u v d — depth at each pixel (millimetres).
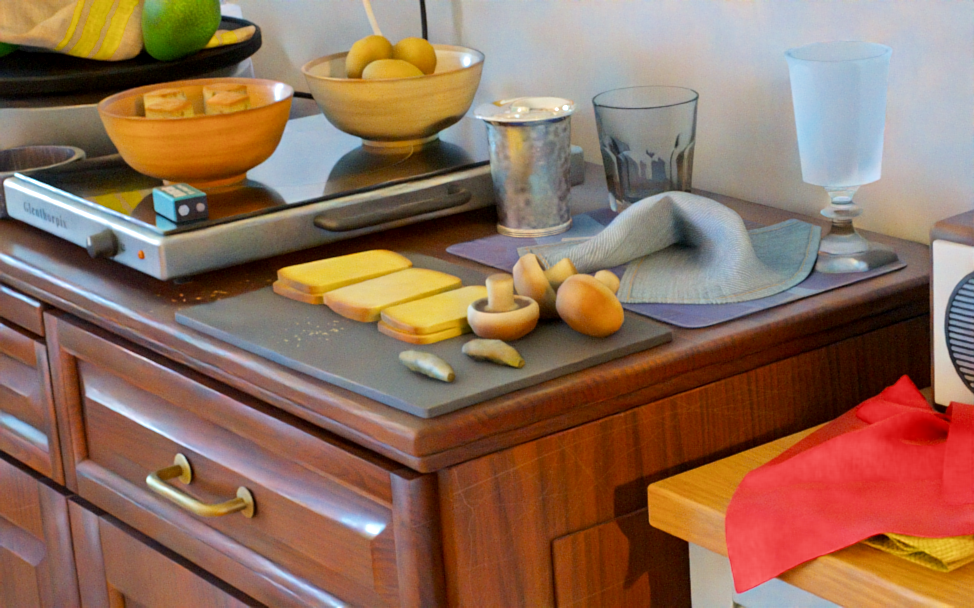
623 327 1464
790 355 1510
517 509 1384
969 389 1419
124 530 1698
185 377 1552
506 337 1438
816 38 1742
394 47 1842
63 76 1907
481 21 2091
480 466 1358
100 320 1643
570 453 1402
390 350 1441
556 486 1400
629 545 1445
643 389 1430
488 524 1371
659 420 1445
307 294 1550
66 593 1815
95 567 1755
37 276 1696
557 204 1708
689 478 1386
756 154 1829
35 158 1923
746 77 1817
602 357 1416
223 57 1989
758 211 1759
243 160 1702
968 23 1614
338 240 1690
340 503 1431
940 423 1377
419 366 1383
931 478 1347
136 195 1710
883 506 1311
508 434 1365
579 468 1410
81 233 1700
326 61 1874
